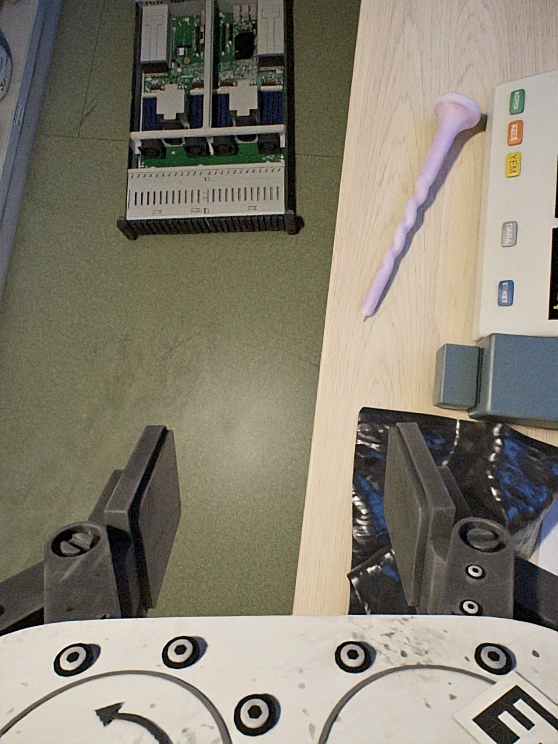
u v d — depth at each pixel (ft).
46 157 5.305
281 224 4.848
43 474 4.803
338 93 5.218
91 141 5.302
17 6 5.142
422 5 2.375
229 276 4.990
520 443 1.907
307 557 2.033
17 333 5.031
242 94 4.964
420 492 0.394
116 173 5.230
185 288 4.998
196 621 0.268
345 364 2.142
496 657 0.242
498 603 0.305
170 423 4.805
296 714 0.216
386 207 2.236
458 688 0.229
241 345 4.878
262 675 0.234
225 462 4.719
